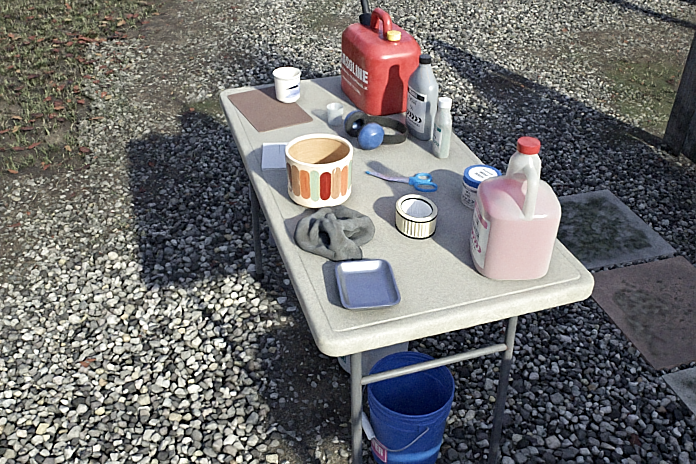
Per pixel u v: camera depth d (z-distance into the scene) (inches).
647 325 92.93
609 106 152.25
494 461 70.94
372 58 75.62
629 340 90.76
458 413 81.02
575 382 84.61
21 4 214.70
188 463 74.97
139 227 111.93
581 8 213.32
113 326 92.52
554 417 80.17
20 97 154.43
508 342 62.66
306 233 58.21
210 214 115.41
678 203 119.18
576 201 118.95
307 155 65.65
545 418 80.14
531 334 91.87
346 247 56.47
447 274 55.60
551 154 134.01
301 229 58.27
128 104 151.13
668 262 104.71
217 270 102.94
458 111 149.03
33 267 103.11
